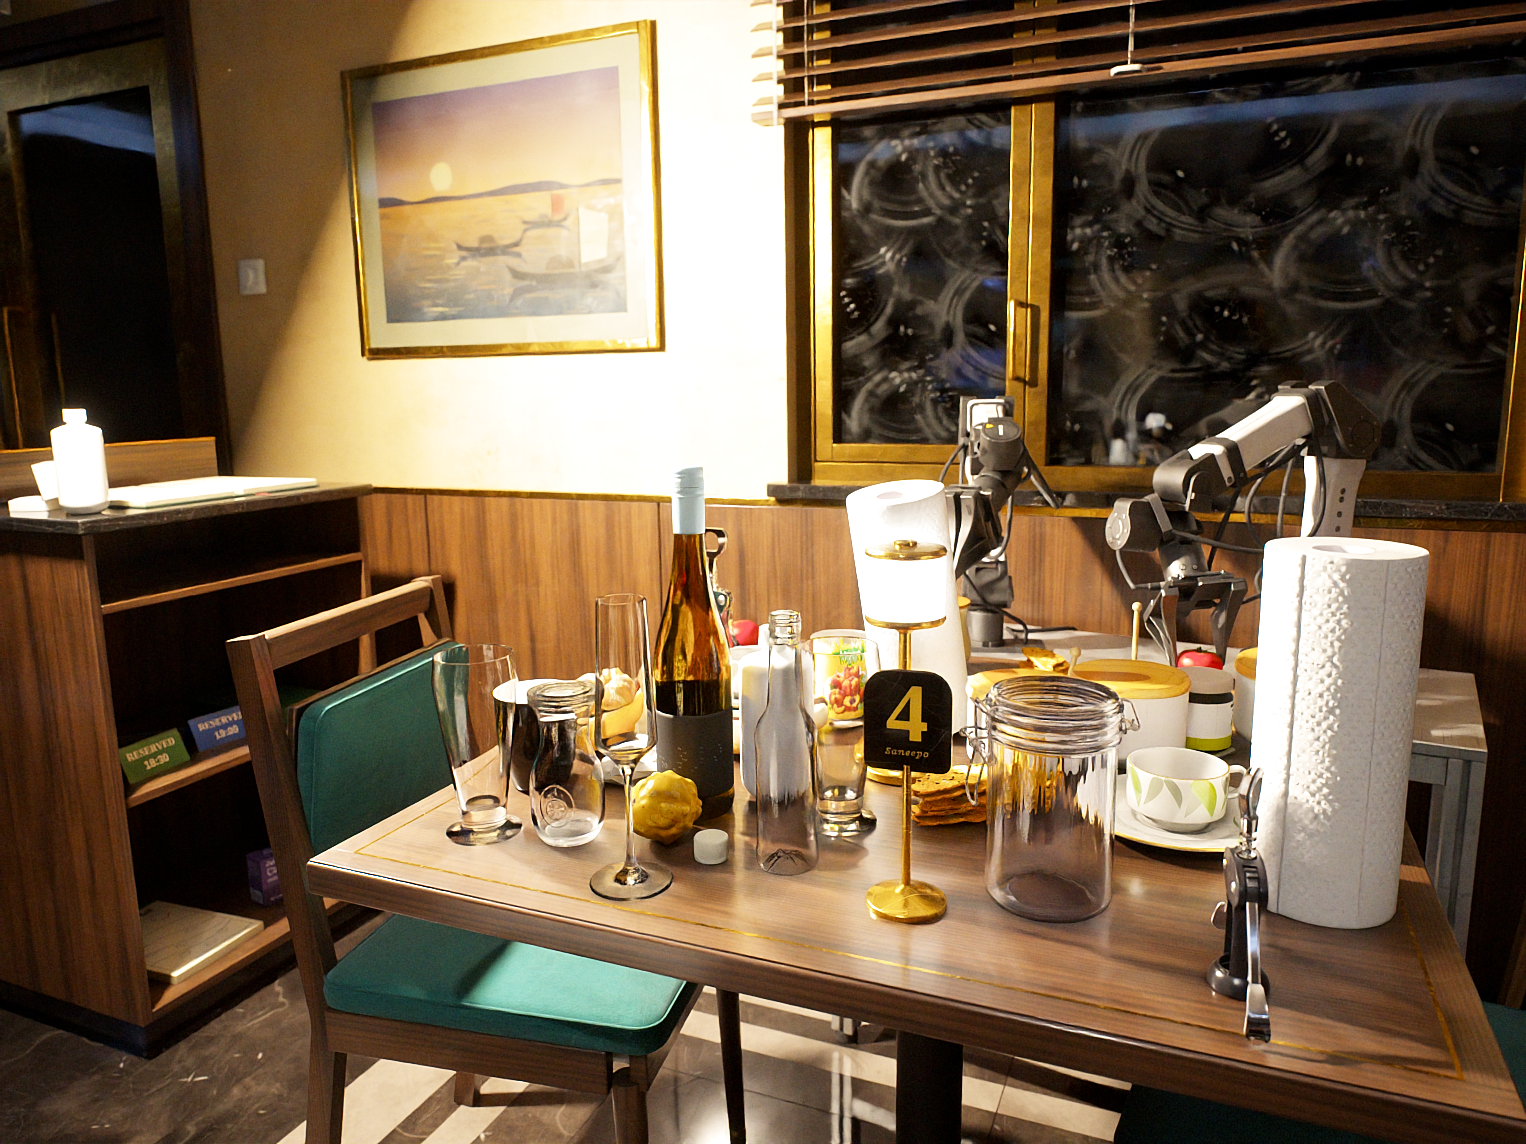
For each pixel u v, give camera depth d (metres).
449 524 2.547
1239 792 0.673
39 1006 1.980
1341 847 0.776
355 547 2.253
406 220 2.456
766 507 2.212
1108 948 0.765
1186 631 1.924
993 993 0.711
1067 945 0.770
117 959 1.827
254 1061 1.847
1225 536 1.872
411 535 2.599
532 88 2.272
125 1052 1.875
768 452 2.206
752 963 0.761
